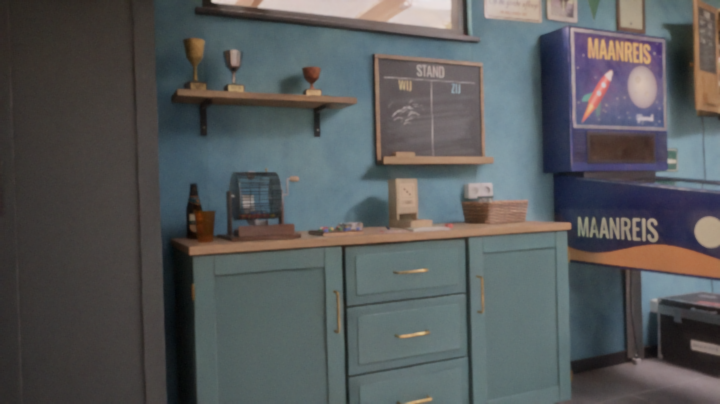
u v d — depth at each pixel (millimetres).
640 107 3043
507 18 2933
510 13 2941
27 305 1638
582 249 2884
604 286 3223
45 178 1658
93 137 1711
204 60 2301
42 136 1655
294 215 2459
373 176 2617
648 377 3023
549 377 2464
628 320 3271
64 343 1678
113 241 1734
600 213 2775
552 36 2930
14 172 1626
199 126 2293
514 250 2381
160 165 2230
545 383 2455
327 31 2524
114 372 1734
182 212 2264
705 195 2301
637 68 3034
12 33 1624
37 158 1650
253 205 2247
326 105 2371
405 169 2687
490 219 2553
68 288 1682
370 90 2612
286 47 2445
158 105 2228
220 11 2299
